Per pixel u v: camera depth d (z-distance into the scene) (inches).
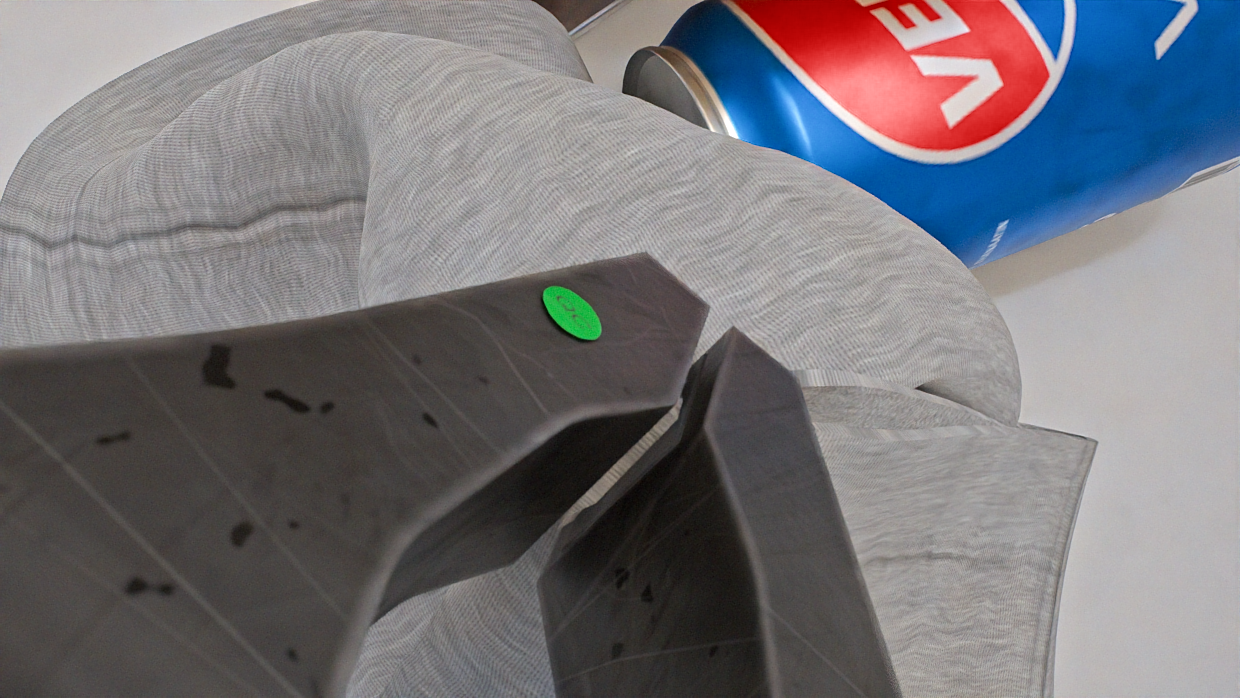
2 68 7.26
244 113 5.99
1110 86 5.88
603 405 2.64
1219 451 8.39
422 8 6.86
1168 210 8.65
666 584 2.83
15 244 6.75
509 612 4.30
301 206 6.53
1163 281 8.54
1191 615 8.14
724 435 2.95
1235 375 8.52
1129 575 8.10
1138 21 5.87
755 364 3.47
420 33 6.96
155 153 6.08
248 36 7.08
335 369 2.06
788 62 5.55
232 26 7.58
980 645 6.38
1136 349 8.41
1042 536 6.47
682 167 5.07
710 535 2.74
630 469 3.31
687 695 2.52
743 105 5.61
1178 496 8.27
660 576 2.87
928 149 5.65
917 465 4.88
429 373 2.25
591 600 3.11
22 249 6.72
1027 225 6.32
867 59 5.59
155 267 6.37
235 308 6.65
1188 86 6.06
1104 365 8.34
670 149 5.11
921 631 6.07
